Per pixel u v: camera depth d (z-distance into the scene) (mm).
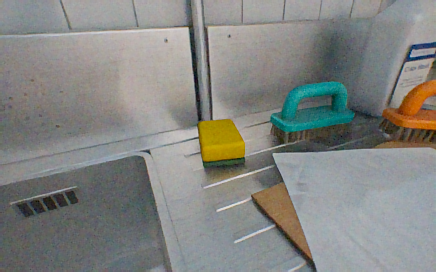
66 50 319
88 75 344
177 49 379
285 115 366
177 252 201
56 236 372
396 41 385
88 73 343
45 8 306
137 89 382
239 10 412
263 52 448
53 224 361
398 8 383
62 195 345
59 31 318
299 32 460
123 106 386
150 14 358
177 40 372
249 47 430
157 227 441
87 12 326
